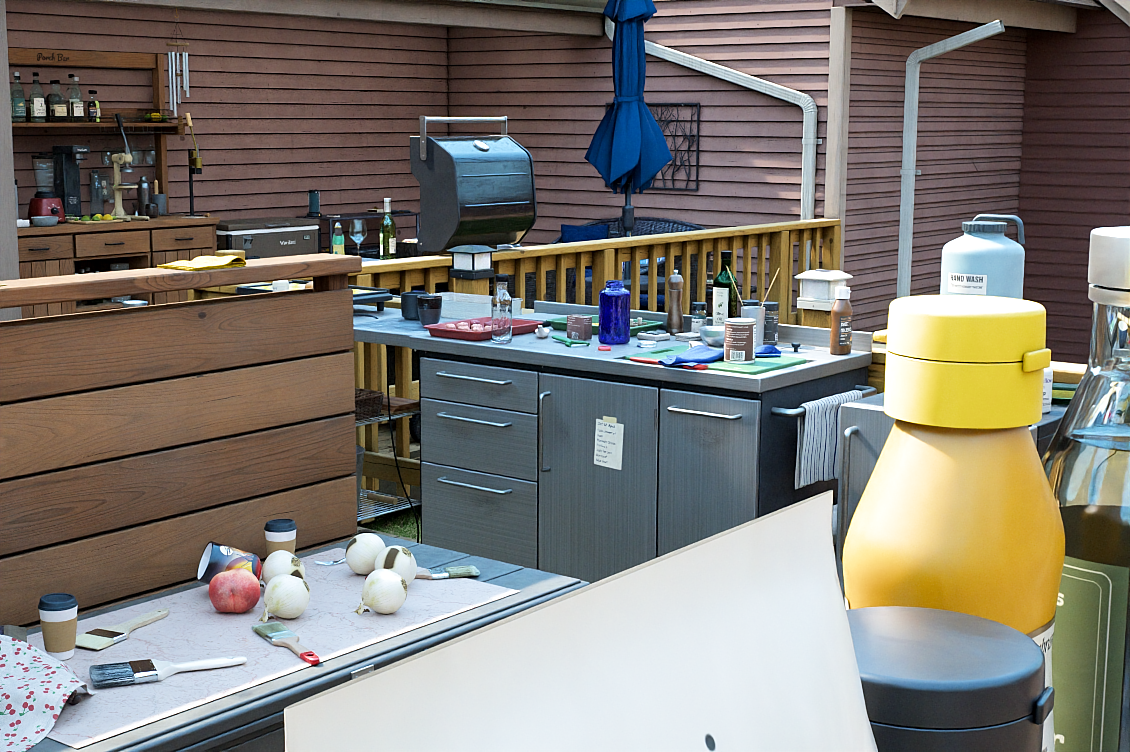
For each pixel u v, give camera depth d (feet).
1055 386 13.500
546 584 10.738
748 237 32.091
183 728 8.255
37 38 31.780
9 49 30.986
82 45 32.581
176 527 10.947
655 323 16.462
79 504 10.310
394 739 0.669
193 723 8.321
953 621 1.211
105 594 10.544
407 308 17.385
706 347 14.778
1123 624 1.549
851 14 34.270
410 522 25.487
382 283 24.093
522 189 25.983
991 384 1.352
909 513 1.361
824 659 0.929
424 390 16.181
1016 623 1.385
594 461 14.949
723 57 36.040
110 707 8.469
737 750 0.832
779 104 35.311
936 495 1.357
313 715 0.632
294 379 11.654
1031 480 1.393
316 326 11.771
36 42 31.759
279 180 37.085
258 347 11.355
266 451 11.512
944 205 38.953
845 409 13.380
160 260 32.242
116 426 10.473
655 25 37.060
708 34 36.235
